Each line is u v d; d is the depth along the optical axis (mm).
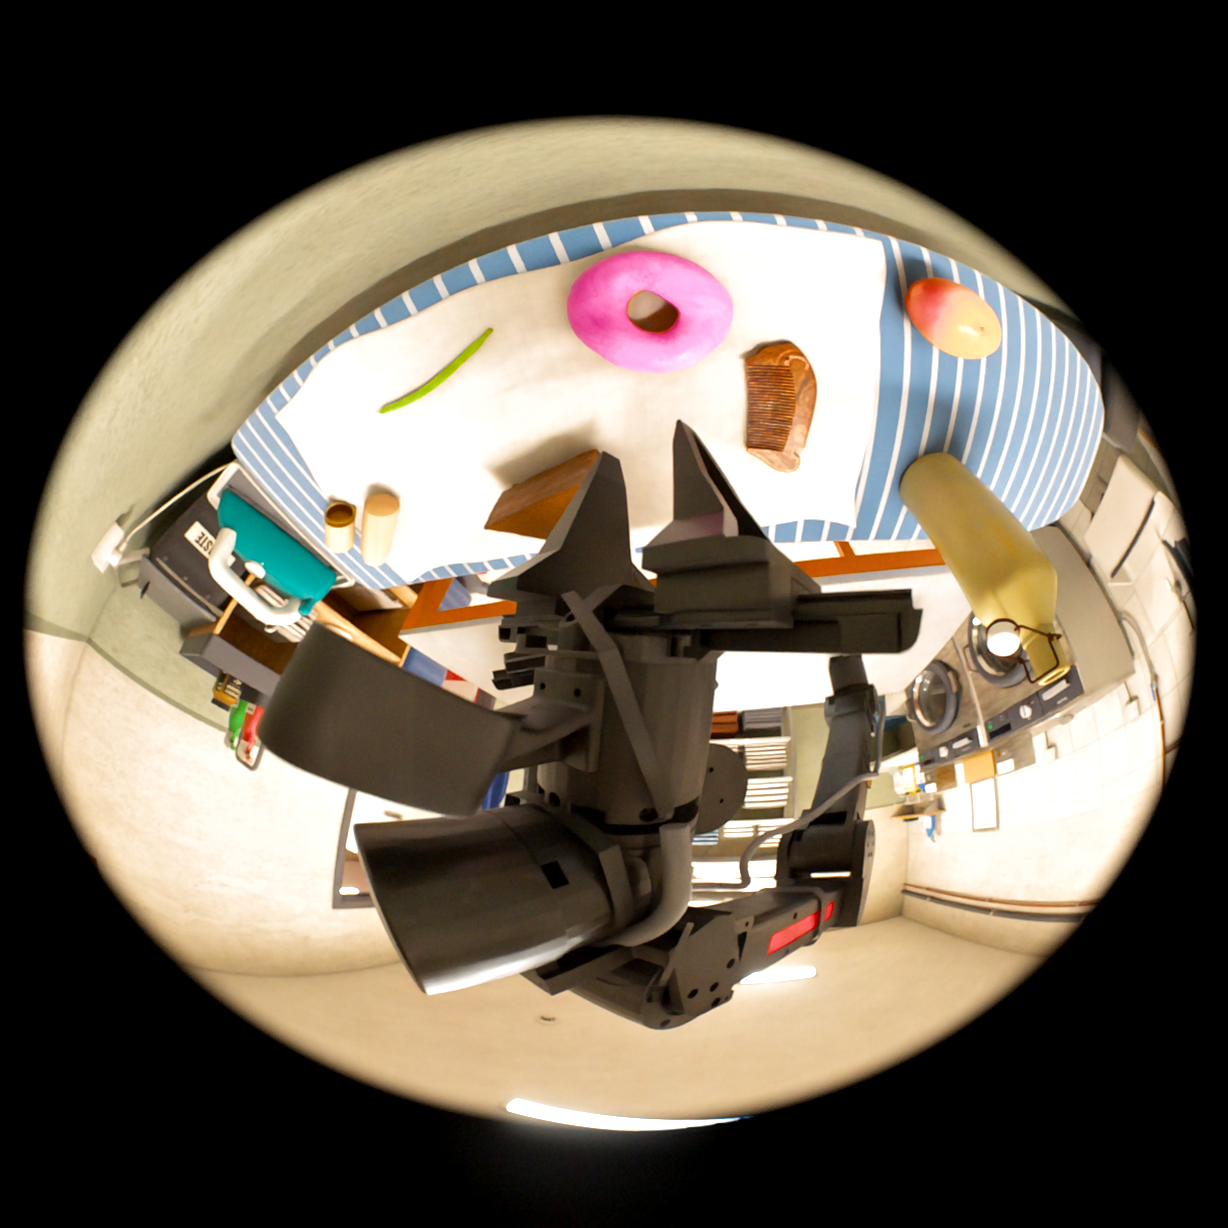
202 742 613
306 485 307
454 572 450
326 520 313
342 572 469
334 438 254
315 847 923
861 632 68
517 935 52
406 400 220
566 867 74
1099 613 408
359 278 161
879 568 338
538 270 130
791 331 156
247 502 325
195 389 128
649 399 230
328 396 208
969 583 177
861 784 281
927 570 308
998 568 144
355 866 2456
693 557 74
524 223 169
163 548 330
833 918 156
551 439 270
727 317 140
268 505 344
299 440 246
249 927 353
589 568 145
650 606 114
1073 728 573
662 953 66
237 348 129
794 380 187
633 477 302
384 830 66
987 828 997
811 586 92
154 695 457
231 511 304
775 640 87
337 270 112
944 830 1464
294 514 349
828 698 478
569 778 94
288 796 908
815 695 642
